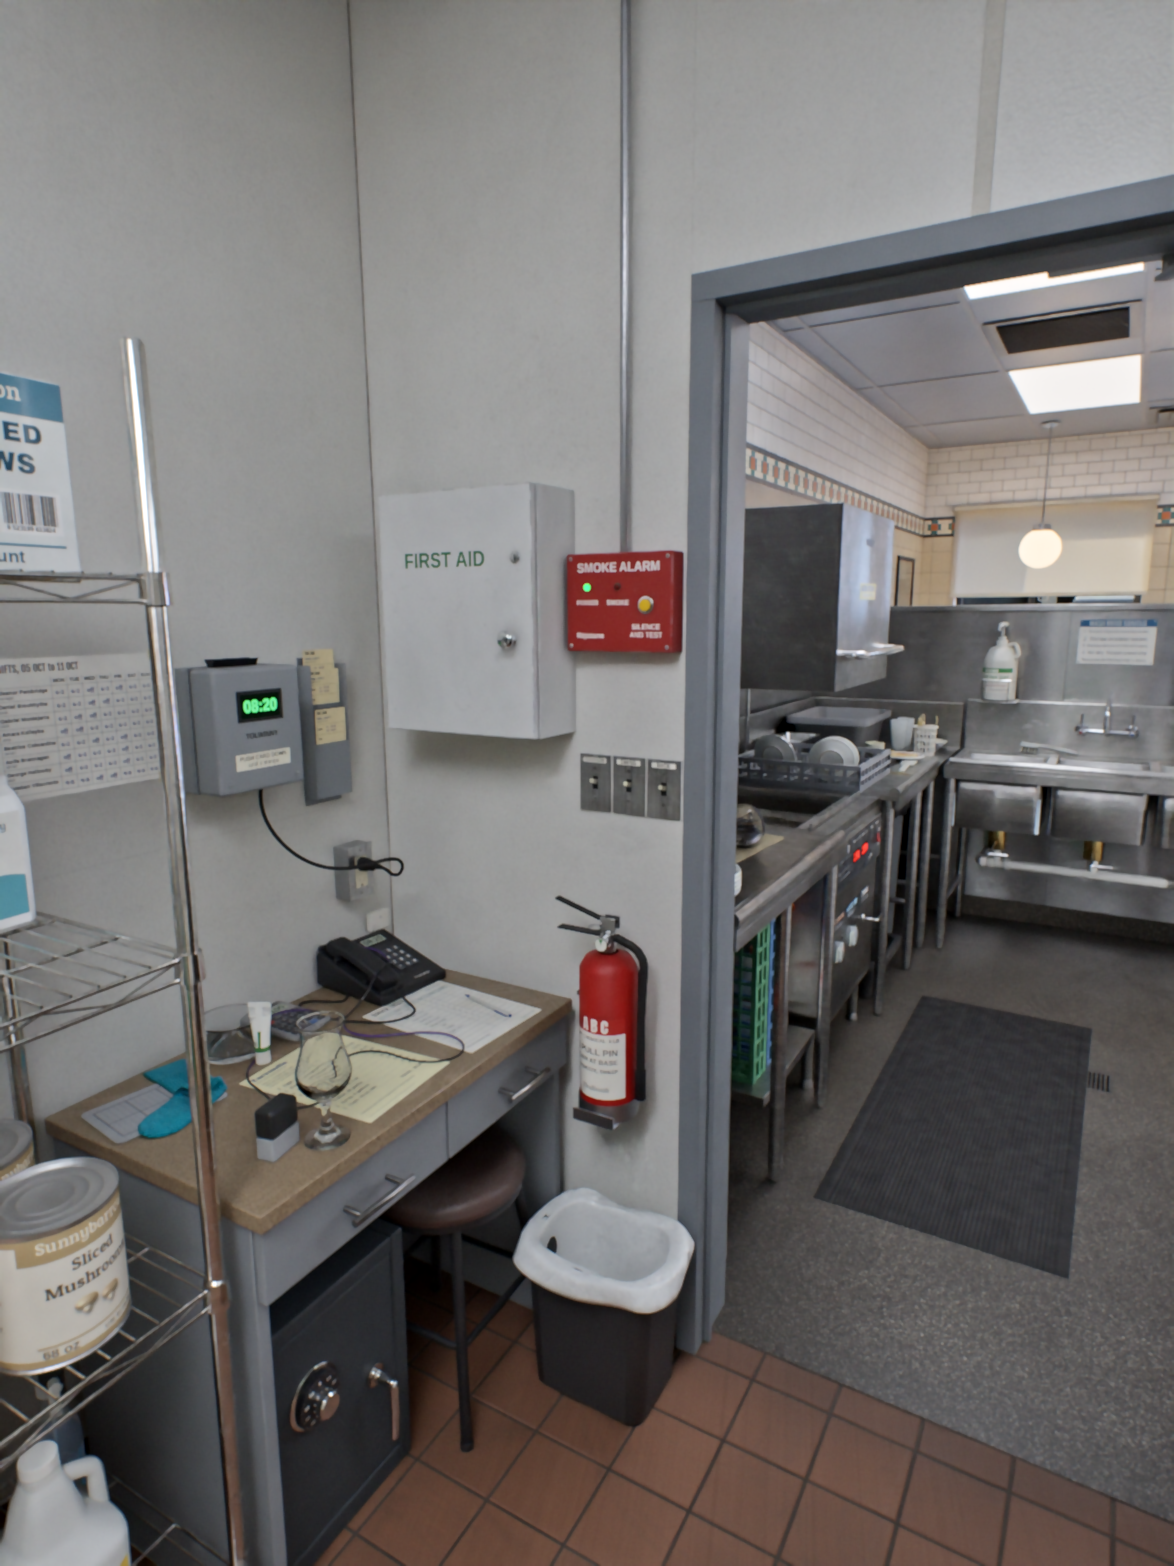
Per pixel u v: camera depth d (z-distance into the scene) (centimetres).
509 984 197.1
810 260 146.9
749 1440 174.2
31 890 124.8
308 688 184.9
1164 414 576.6
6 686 137.9
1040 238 131.8
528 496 162.9
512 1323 202.6
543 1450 172.3
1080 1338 198.2
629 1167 194.7
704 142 152.7
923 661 462.4
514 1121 199.7
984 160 133.1
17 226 134.2
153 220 151.8
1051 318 387.1
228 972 178.0
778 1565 151.8
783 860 252.3
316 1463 150.8
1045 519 668.2
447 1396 184.1
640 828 179.9
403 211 184.1
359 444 195.3
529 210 170.4
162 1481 147.1
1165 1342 197.3
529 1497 163.3
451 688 178.6
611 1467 169.1
